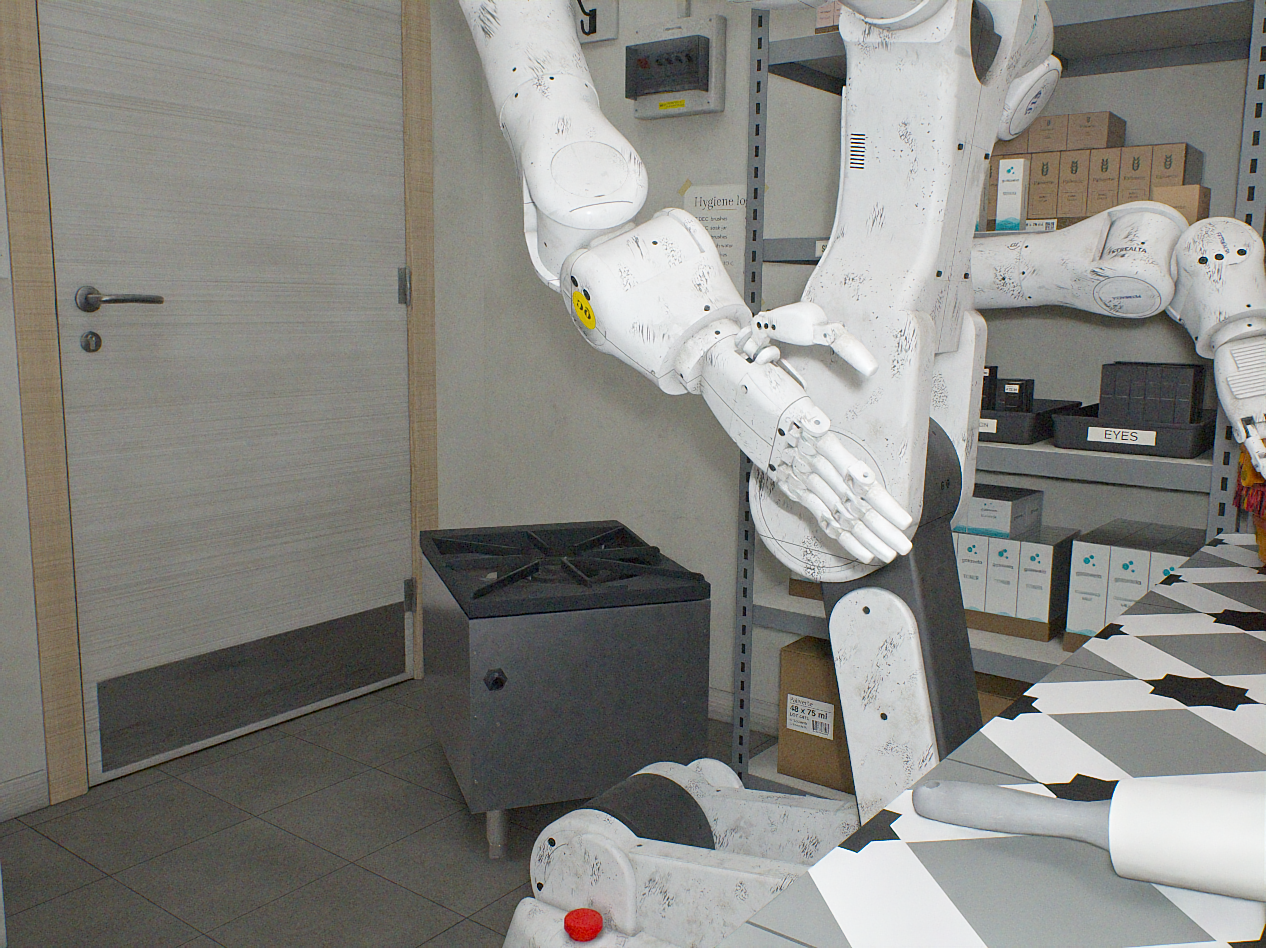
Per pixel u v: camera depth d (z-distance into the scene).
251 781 2.402
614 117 2.772
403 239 2.868
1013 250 1.213
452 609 2.118
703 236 0.772
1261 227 1.587
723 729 2.725
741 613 2.201
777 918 0.557
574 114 0.812
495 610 1.968
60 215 2.184
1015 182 1.851
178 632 2.475
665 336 0.733
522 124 0.825
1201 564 1.334
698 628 2.104
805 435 0.689
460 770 2.104
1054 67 1.151
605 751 2.079
